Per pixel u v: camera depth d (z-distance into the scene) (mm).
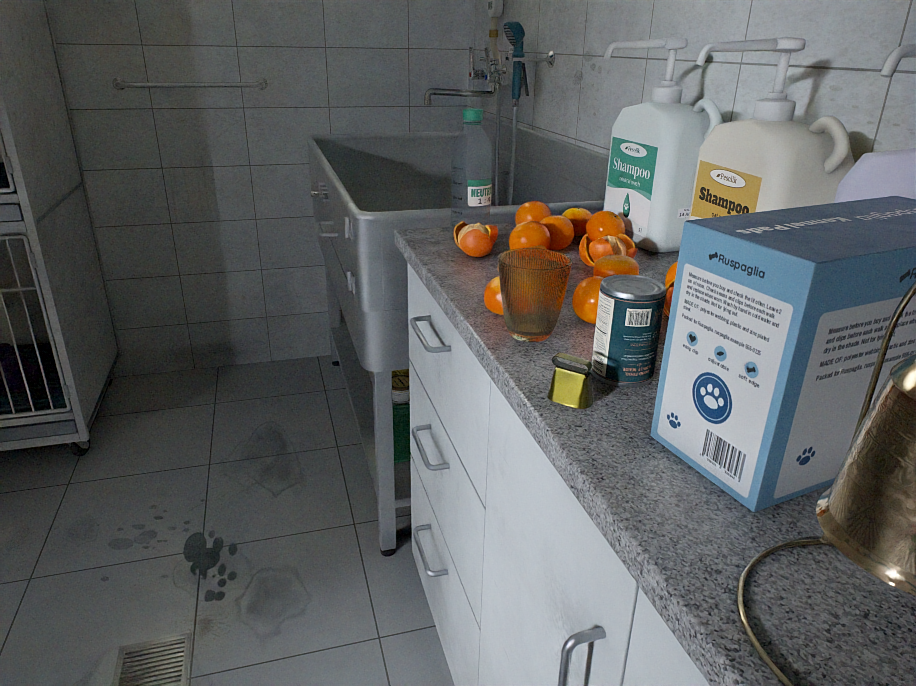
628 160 1159
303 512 1890
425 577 1431
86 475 2033
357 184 2524
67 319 1967
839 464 537
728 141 907
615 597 563
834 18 929
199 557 1718
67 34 2134
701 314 526
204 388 2549
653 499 524
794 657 390
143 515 1868
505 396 722
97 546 1752
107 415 2357
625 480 546
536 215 1193
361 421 2011
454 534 1123
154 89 2262
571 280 1004
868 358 496
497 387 747
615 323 672
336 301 2627
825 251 451
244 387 2561
